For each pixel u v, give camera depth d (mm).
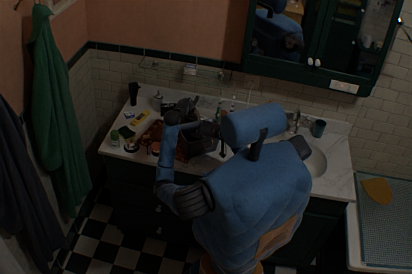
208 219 1254
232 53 1912
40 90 1365
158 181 1471
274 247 1341
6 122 1138
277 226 1220
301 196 1222
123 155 1802
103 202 2592
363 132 2044
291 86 1955
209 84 1893
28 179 1337
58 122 1538
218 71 1990
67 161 1695
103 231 2398
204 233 1313
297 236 1986
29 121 1550
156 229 2210
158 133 1851
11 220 1288
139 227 2238
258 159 1241
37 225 1469
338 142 2012
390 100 1865
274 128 1161
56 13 1556
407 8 1515
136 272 2184
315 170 2004
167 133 1478
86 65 2065
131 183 1946
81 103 2101
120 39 1986
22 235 1475
